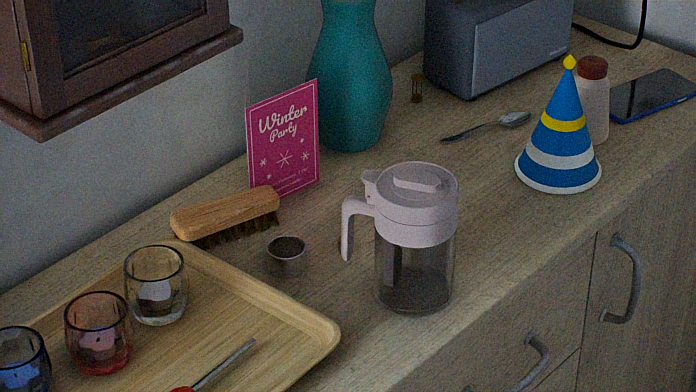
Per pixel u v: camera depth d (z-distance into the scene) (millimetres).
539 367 1487
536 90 1765
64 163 1428
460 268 1446
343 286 1421
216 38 1350
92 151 1454
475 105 1734
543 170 1561
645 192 1636
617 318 1670
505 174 1599
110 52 1252
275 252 1458
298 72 1685
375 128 1622
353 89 1571
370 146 1644
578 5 1993
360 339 1349
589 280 1616
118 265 1418
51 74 1200
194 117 1564
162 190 1572
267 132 1489
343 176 1597
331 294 1410
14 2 1153
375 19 1769
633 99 1727
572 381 1702
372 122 1607
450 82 1735
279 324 1363
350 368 1313
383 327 1365
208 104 1574
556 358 1627
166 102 1515
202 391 1281
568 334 1626
